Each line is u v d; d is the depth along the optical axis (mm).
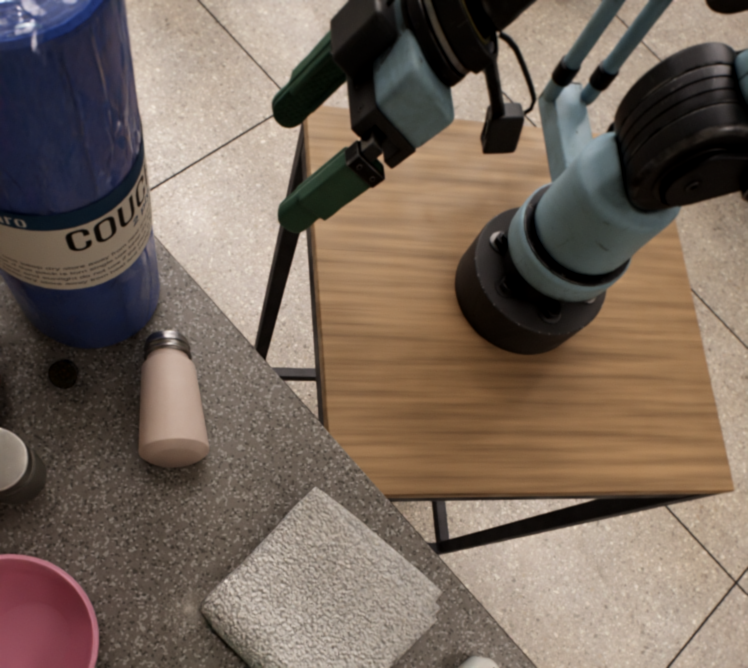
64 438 434
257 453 455
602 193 427
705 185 387
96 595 414
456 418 557
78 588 354
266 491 450
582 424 578
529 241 491
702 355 620
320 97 401
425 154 620
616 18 1887
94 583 415
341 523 429
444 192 613
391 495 531
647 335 614
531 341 556
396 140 339
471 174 624
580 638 1404
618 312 615
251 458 453
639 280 629
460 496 552
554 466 563
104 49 238
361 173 348
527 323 539
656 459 583
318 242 575
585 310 553
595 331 605
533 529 905
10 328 446
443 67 309
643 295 625
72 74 232
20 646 396
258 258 1489
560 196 457
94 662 346
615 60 511
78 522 422
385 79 311
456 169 622
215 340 470
